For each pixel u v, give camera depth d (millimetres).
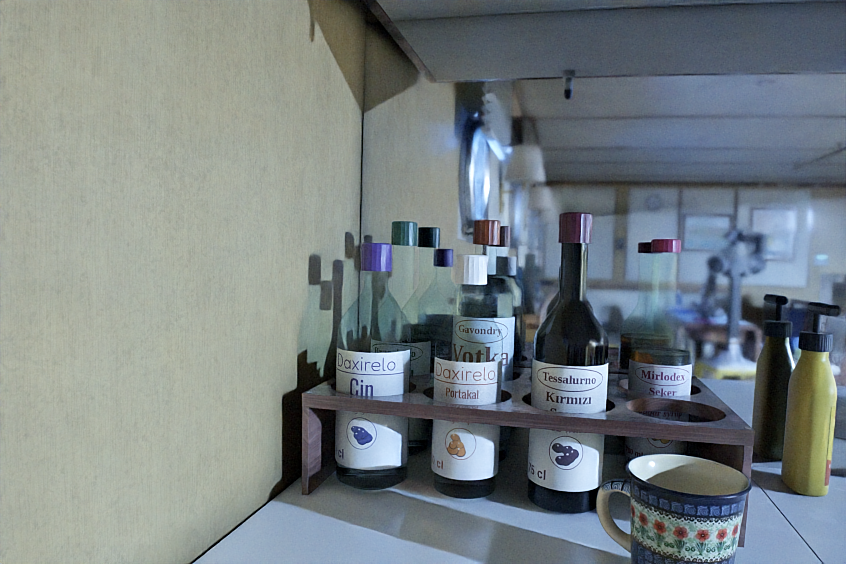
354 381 617
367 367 612
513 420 560
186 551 468
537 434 591
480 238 714
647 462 476
